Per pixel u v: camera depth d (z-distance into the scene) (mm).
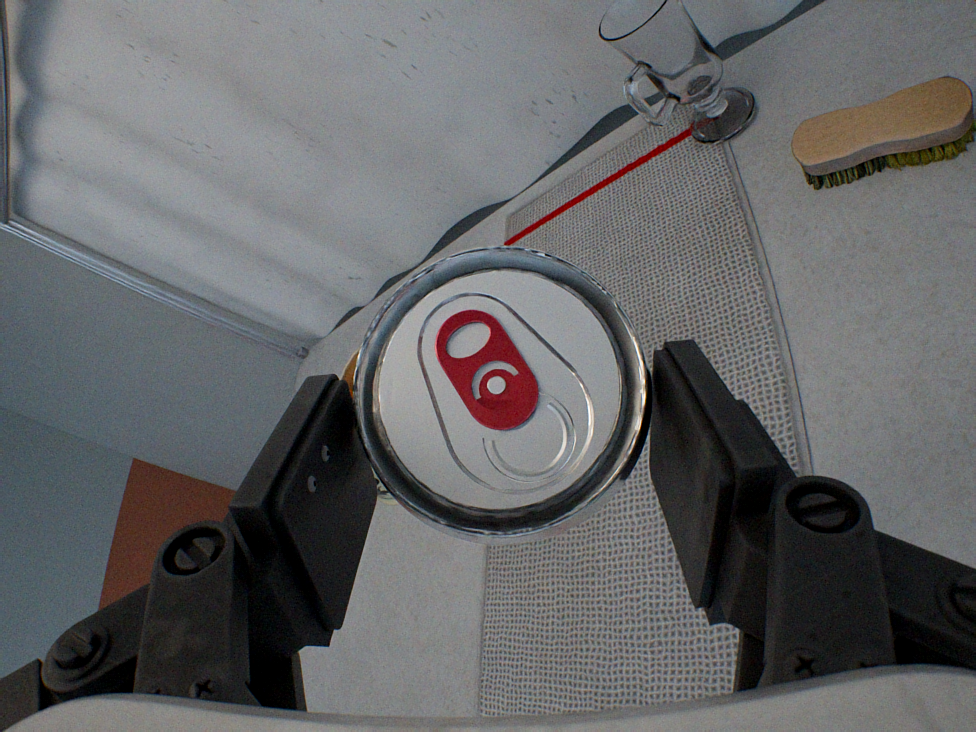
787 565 52
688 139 500
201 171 713
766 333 370
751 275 396
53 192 729
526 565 460
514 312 100
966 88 273
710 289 422
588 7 482
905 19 349
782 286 375
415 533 602
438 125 621
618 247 522
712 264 429
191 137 649
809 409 329
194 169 711
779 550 54
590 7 482
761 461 63
